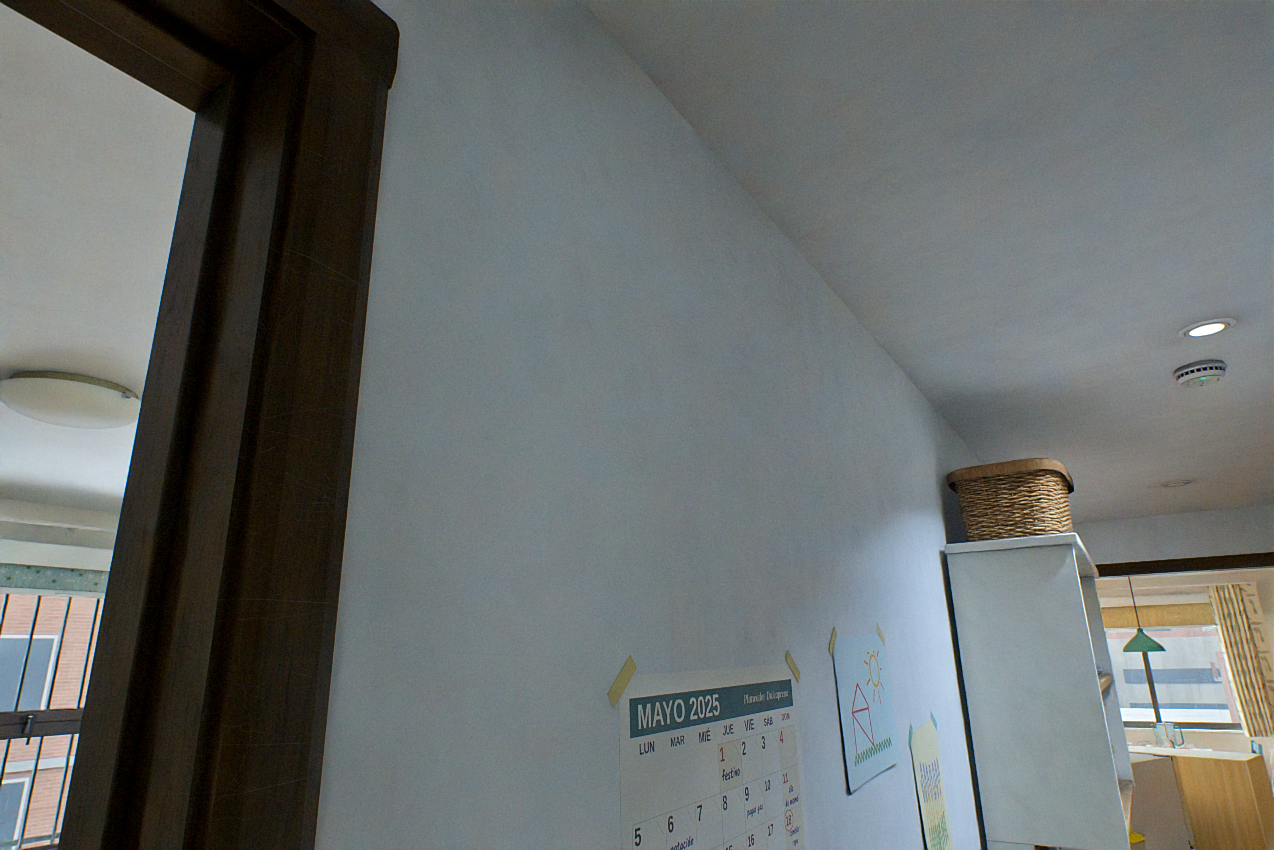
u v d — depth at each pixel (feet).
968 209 4.095
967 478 6.585
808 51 3.004
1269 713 22.491
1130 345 5.967
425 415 1.748
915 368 6.357
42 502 10.738
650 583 2.440
